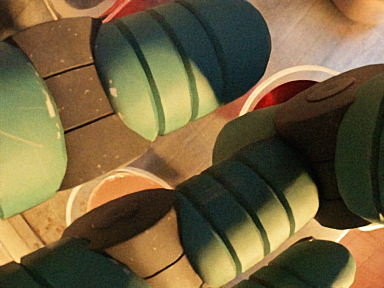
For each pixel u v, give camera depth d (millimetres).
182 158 291
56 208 290
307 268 53
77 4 353
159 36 52
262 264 237
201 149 291
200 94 53
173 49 51
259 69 60
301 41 309
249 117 83
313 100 63
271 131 70
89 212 55
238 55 56
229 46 55
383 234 849
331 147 52
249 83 60
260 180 52
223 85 57
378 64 64
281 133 64
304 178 53
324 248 58
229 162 59
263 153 59
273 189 52
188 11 57
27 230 278
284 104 75
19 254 245
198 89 52
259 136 72
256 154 59
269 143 62
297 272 53
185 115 53
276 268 58
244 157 59
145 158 296
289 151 58
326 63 297
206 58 53
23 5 388
